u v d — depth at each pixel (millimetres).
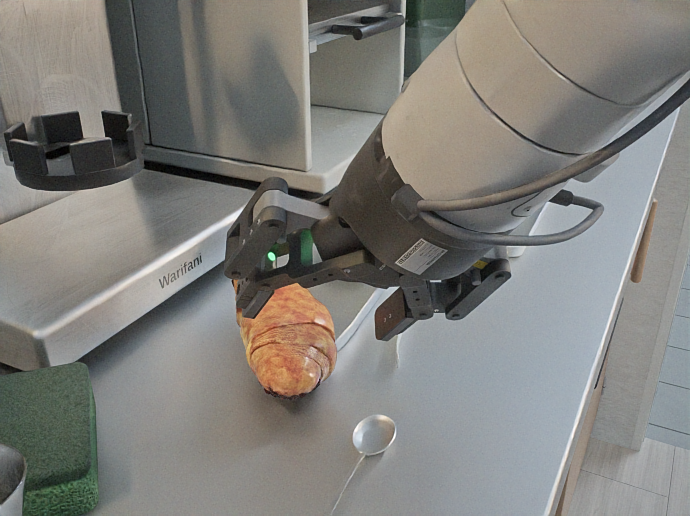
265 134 712
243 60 688
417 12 1107
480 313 525
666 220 1429
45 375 405
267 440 401
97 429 411
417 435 404
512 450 392
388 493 364
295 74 667
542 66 217
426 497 361
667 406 1828
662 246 1454
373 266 334
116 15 738
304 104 676
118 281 470
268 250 333
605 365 1563
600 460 1651
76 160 477
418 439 401
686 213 1406
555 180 243
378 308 436
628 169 809
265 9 653
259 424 413
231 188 624
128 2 724
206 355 478
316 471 379
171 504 358
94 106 622
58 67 580
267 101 694
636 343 1568
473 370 460
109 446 398
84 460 342
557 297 545
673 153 1371
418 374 457
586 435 1435
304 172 711
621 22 200
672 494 1555
